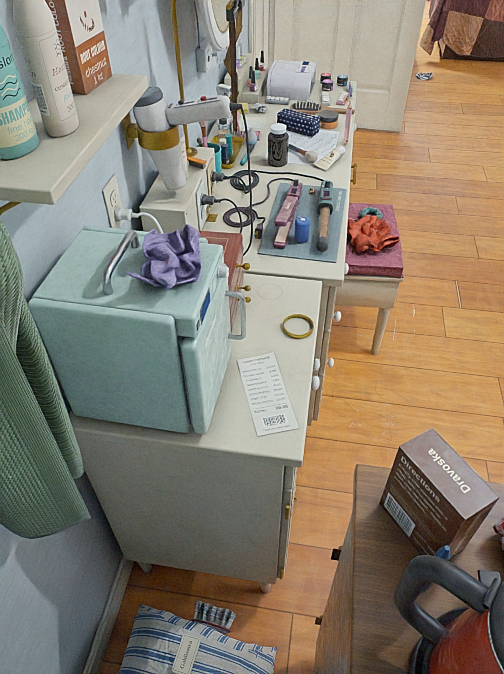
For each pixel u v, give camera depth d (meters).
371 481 0.775
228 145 1.672
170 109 1.115
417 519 0.669
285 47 3.317
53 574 1.054
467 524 0.599
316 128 1.780
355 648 0.622
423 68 4.382
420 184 3.055
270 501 1.054
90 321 0.770
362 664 0.610
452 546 0.639
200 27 1.657
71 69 0.784
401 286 2.413
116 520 1.246
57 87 0.666
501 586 0.462
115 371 0.846
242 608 1.452
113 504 1.185
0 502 0.624
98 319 0.764
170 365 0.808
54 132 0.698
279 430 0.955
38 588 0.997
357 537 0.716
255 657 1.183
